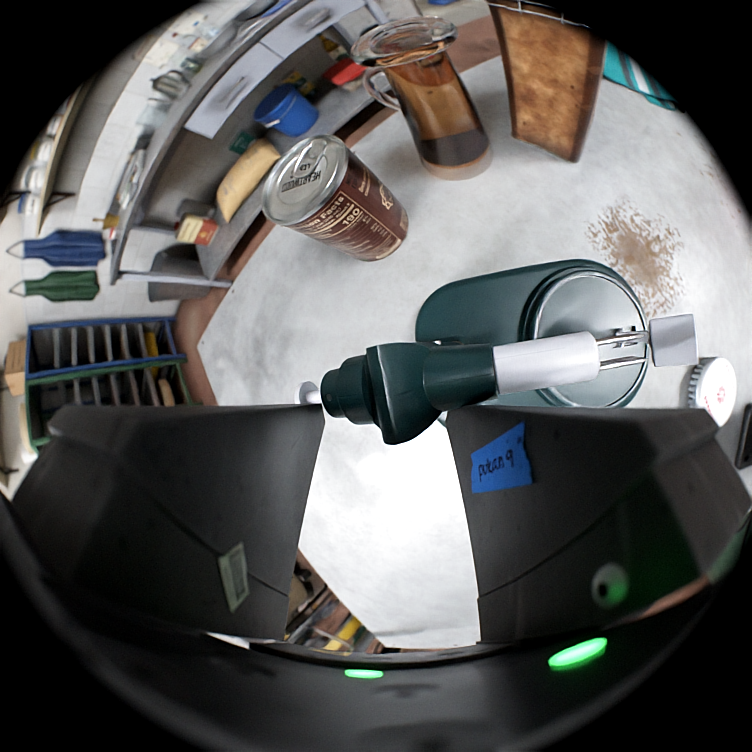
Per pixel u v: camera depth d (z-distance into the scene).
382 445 0.266
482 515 0.061
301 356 0.301
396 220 0.198
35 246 0.461
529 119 0.116
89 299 1.142
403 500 0.263
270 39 0.293
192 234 1.195
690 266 0.093
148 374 1.631
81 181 0.488
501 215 0.183
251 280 0.330
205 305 1.767
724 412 0.072
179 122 0.441
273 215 0.155
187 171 1.009
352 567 0.316
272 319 0.317
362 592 0.317
